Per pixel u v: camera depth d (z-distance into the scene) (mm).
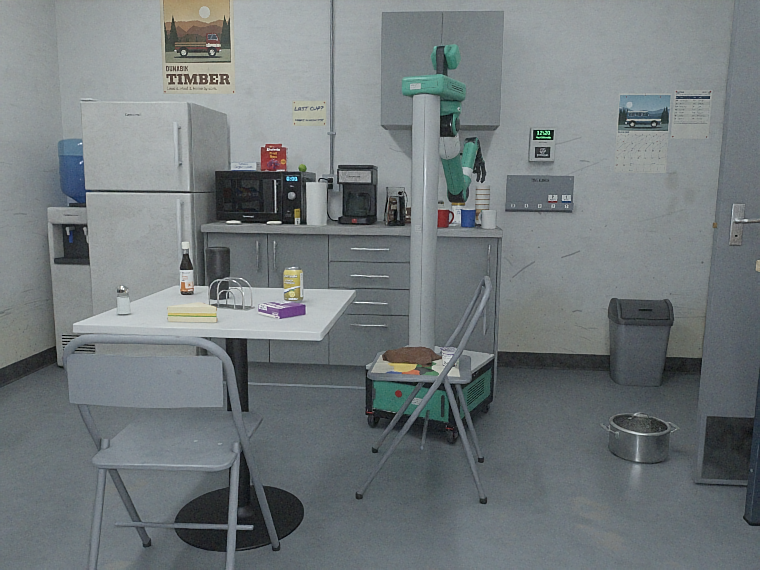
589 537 2088
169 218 3392
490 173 3873
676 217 3819
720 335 2372
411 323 2902
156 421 1826
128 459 1574
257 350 3534
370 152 3916
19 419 3059
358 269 3417
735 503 2326
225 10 3861
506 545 2036
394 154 3905
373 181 3556
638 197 3820
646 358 3653
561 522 2179
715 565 1941
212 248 2131
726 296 2349
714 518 2218
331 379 3591
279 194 3528
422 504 2291
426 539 2065
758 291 2336
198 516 2162
